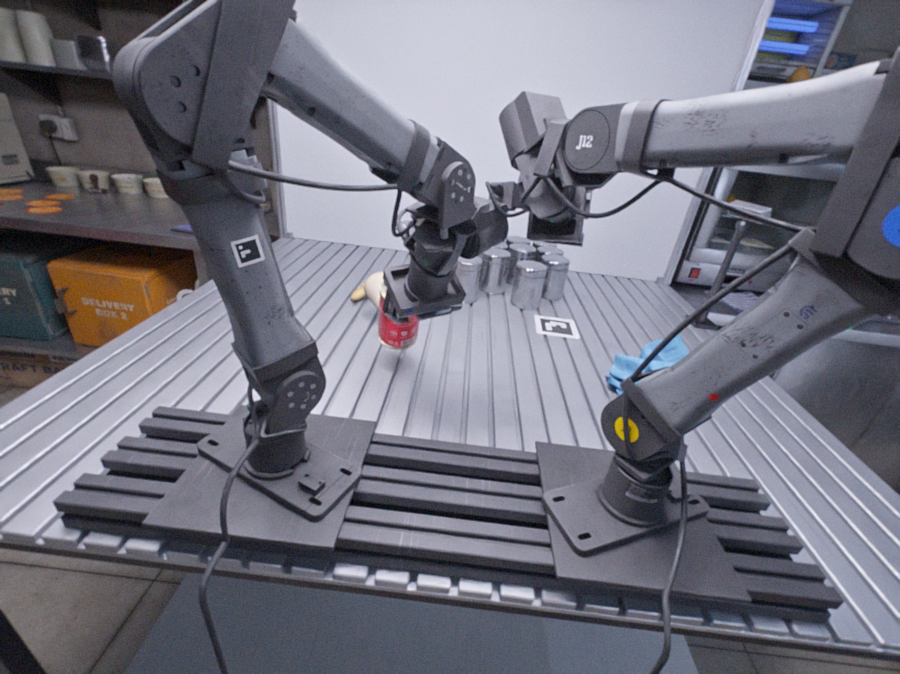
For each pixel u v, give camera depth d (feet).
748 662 4.019
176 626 3.141
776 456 2.158
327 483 1.483
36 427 1.810
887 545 1.730
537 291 3.435
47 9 5.461
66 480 1.594
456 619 3.390
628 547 1.420
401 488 1.563
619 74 3.689
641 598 1.409
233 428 1.673
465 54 3.693
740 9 3.430
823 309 0.909
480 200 1.636
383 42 3.690
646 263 4.459
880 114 0.751
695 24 3.493
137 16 5.440
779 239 5.241
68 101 5.961
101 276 5.227
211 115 0.869
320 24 3.657
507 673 3.097
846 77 0.817
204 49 0.830
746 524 1.595
